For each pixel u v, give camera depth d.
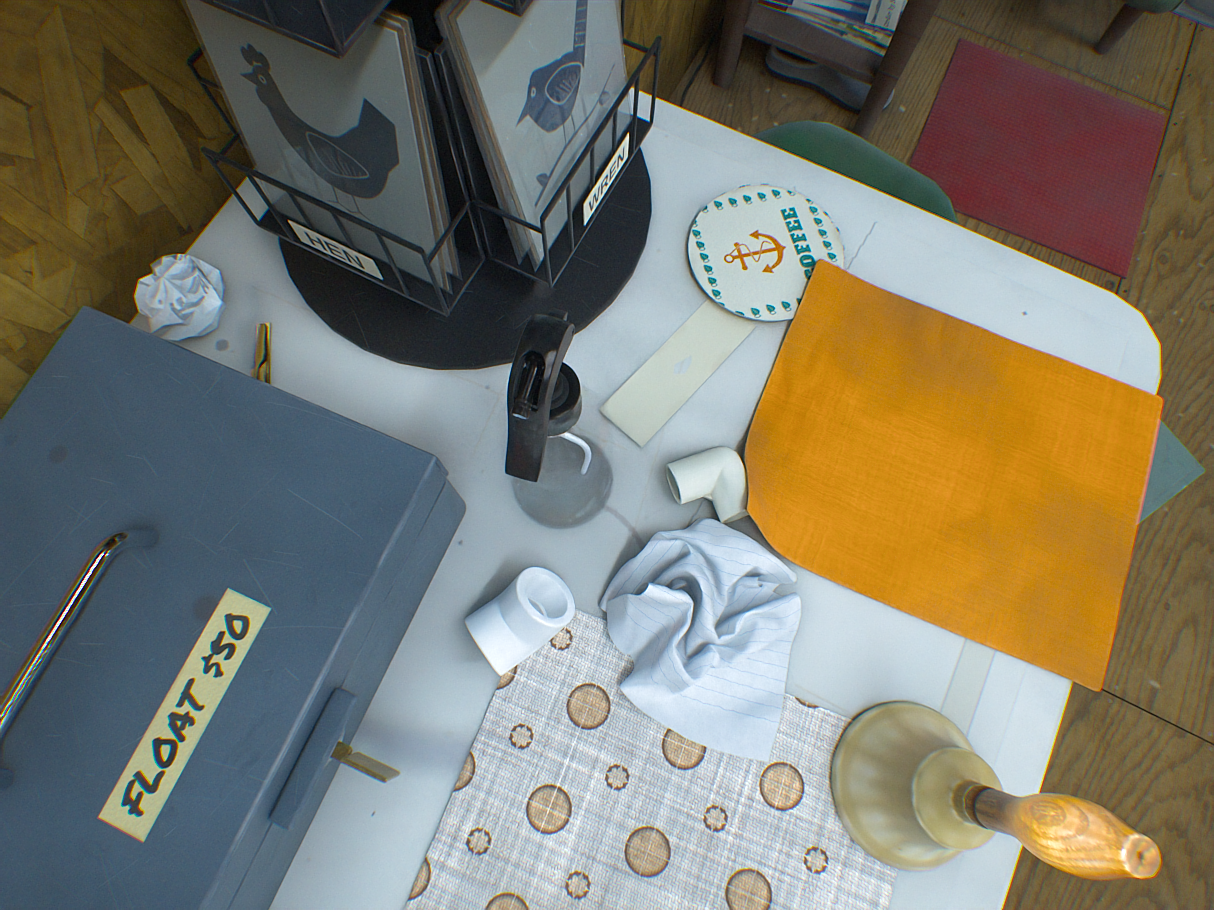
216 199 0.488
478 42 0.262
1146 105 1.437
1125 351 0.440
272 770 0.278
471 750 0.364
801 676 0.379
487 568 0.394
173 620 0.295
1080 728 1.071
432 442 0.416
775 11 1.297
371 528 0.308
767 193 0.464
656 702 0.367
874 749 0.350
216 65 0.304
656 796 0.359
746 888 0.347
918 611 0.389
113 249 0.431
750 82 1.435
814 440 0.418
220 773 0.277
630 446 0.417
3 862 0.266
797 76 1.414
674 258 0.455
